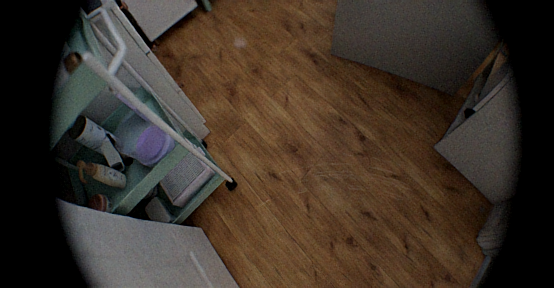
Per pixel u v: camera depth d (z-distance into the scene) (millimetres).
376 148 1054
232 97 1238
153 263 517
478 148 804
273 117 1167
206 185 925
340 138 1090
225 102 1229
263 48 1354
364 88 1185
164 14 1312
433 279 820
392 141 1060
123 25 559
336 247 910
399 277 841
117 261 409
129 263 439
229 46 1387
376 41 1074
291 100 1196
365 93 1172
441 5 775
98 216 436
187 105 930
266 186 1033
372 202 964
